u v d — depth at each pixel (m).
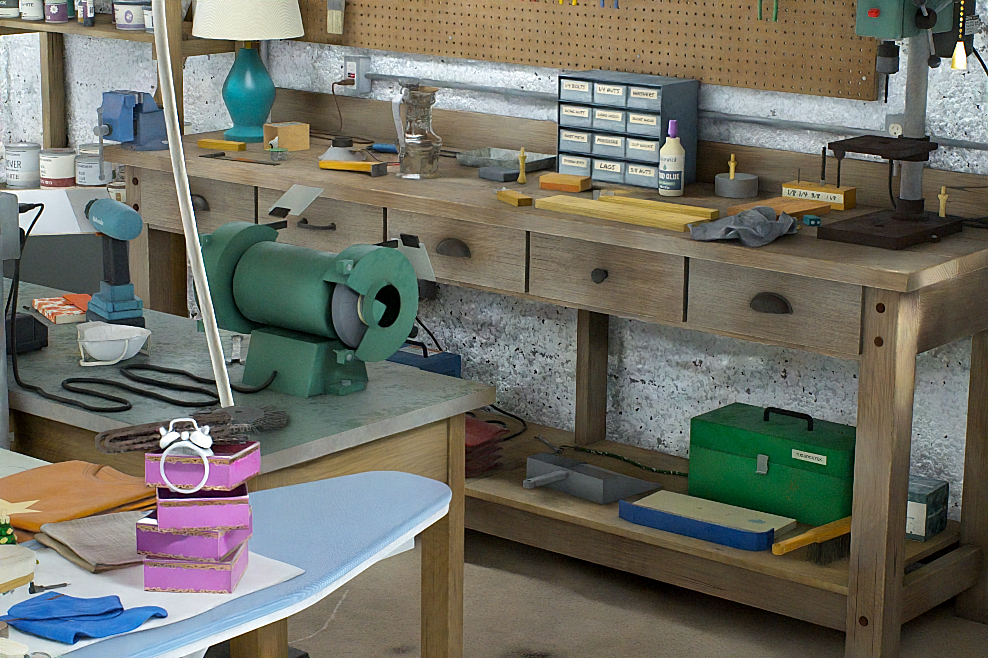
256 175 5.485
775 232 4.633
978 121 4.935
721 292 4.691
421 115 5.374
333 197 5.329
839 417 5.302
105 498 3.090
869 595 4.602
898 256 4.527
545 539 5.170
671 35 5.381
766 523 4.994
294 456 3.279
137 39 6.110
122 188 6.353
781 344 4.639
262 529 2.774
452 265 5.162
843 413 5.293
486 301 5.943
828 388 5.308
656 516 5.000
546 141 5.688
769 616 5.037
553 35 5.611
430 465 3.595
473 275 5.126
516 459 5.525
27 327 3.792
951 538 4.982
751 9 5.224
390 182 5.335
